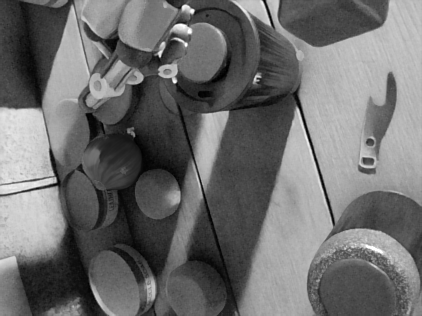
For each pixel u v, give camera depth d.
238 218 0.403
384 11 0.061
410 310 0.195
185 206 0.444
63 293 0.546
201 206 0.430
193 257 0.446
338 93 0.328
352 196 0.331
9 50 0.577
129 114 0.473
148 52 0.141
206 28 0.249
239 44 0.249
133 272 0.460
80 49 0.526
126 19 0.129
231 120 0.395
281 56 0.280
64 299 0.545
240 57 0.249
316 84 0.338
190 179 0.435
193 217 0.439
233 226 0.408
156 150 0.460
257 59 0.240
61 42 0.551
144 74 0.168
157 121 0.455
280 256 0.379
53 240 0.559
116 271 0.492
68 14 0.535
